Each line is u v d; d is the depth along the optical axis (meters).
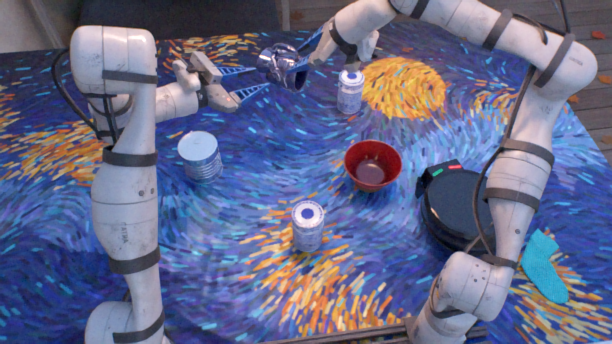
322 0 3.203
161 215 1.237
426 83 1.565
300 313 1.081
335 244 1.192
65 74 1.568
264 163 1.348
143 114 0.647
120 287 1.114
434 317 0.863
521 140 0.814
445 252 1.182
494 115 1.478
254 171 1.330
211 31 2.592
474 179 1.191
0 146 1.374
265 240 1.196
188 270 1.143
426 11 0.858
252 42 1.685
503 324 1.072
